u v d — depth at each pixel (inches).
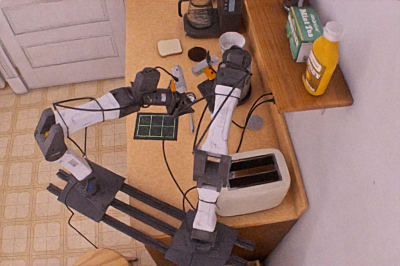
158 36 68.97
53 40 92.08
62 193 50.52
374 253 29.96
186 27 68.03
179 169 54.26
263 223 50.93
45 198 89.00
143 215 49.28
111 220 49.00
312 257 47.27
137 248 82.79
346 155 34.65
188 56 65.54
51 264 80.12
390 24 24.25
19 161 94.52
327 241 41.44
